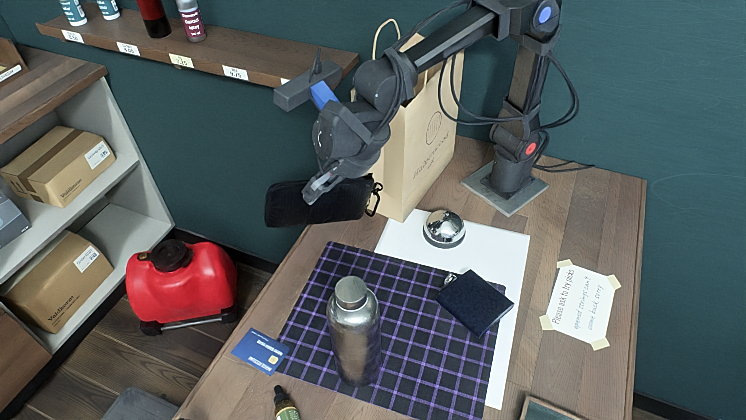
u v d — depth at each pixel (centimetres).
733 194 99.8
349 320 61.9
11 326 153.0
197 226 208.6
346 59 111.7
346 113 64.2
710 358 135.2
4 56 154.5
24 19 158.6
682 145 97.3
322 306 85.1
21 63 153.0
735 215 102.8
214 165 171.2
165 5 128.9
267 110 140.5
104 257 190.1
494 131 96.0
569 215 98.6
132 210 219.6
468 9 71.6
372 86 63.8
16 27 163.5
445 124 99.0
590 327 80.8
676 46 85.6
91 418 166.8
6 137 134.6
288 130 142.6
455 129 106.3
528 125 88.9
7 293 165.9
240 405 73.5
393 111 69.0
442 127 98.2
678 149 98.2
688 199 104.8
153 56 117.3
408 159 88.0
